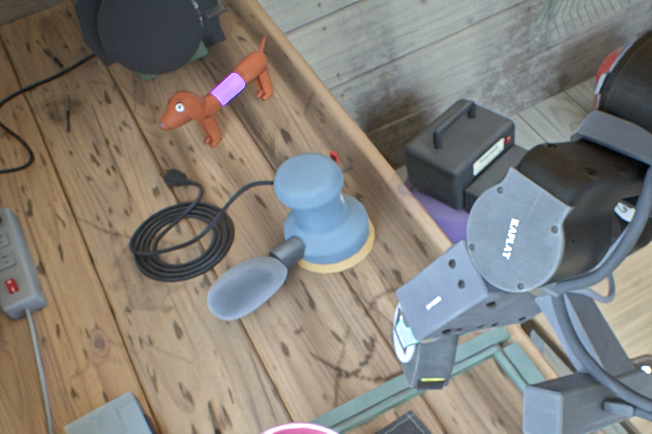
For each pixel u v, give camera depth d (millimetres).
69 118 1138
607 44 2173
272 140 1049
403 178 2170
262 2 1524
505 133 1722
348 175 989
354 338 848
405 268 890
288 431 662
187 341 881
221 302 823
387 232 925
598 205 313
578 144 325
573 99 2242
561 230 302
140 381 863
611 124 322
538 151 304
